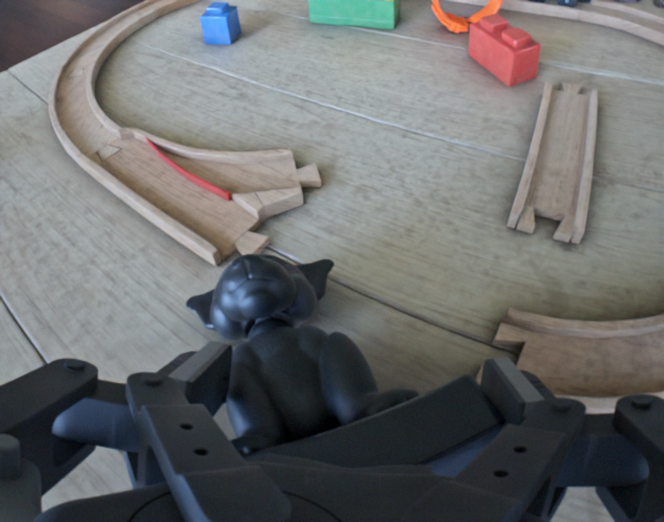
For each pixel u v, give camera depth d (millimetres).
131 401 71
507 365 89
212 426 58
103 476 109
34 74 463
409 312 177
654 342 113
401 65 391
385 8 452
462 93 336
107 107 387
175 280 213
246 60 439
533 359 131
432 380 140
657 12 387
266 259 166
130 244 239
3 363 157
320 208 253
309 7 493
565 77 325
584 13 400
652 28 340
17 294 200
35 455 50
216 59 449
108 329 183
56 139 346
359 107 343
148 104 385
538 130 260
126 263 225
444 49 404
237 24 491
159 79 425
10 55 1869
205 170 289
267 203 248
